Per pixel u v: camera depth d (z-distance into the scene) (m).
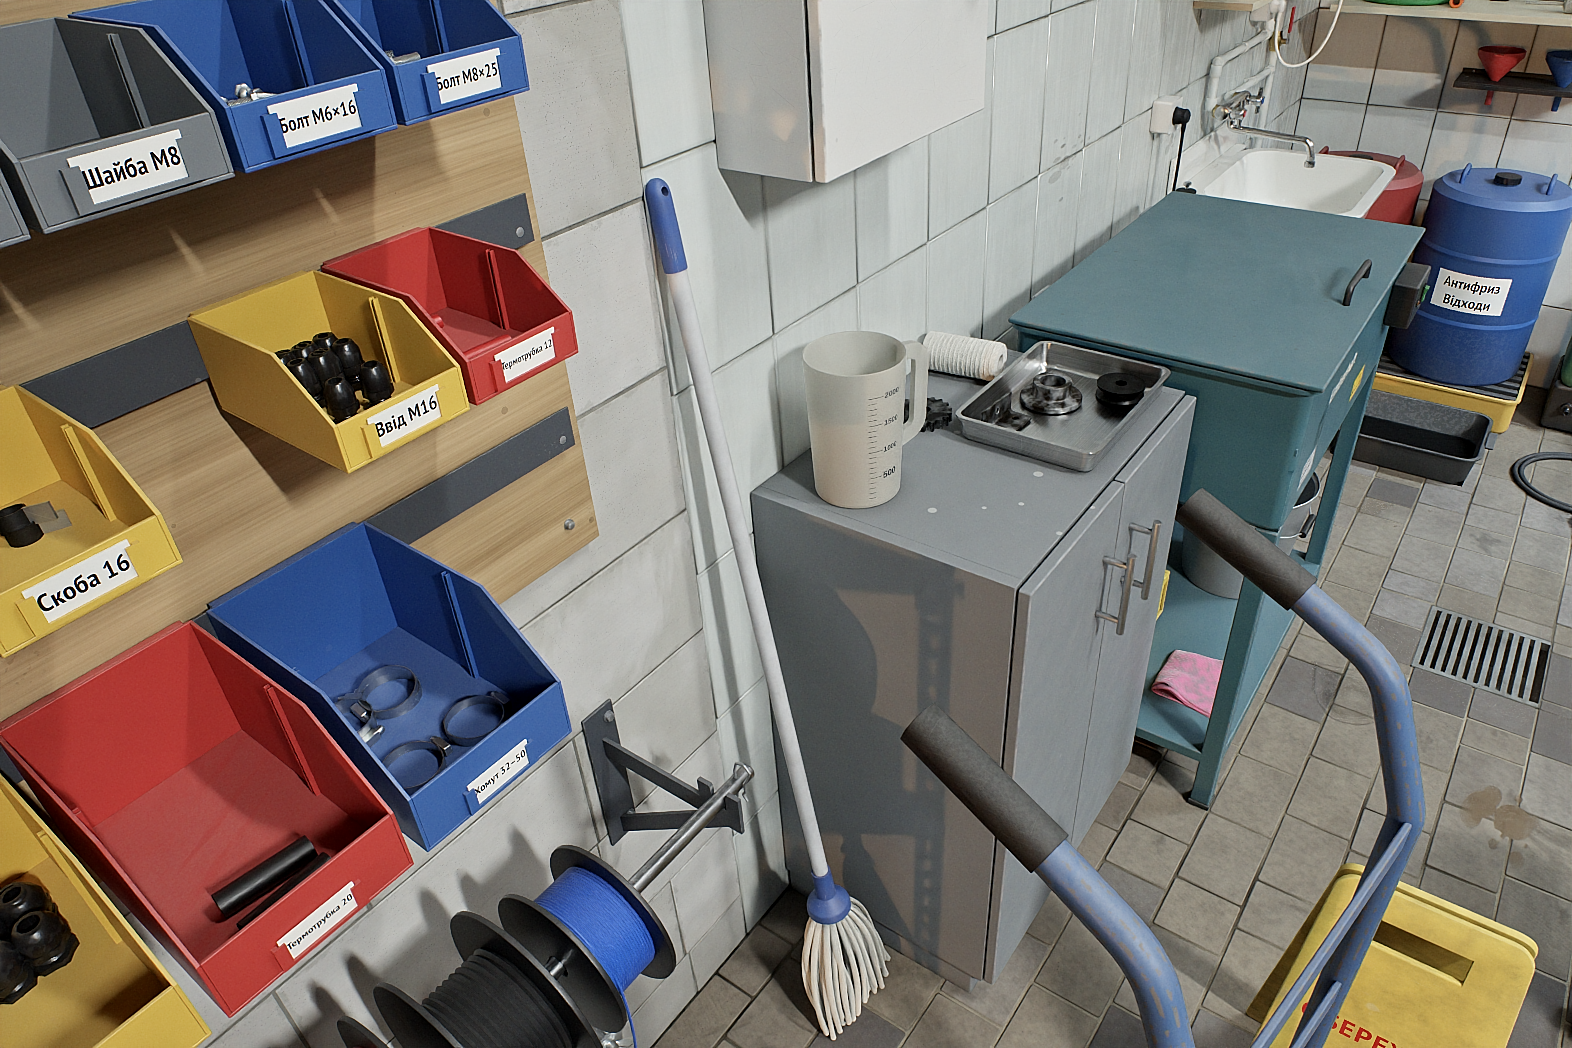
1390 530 2.727
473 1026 0.936
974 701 1.364
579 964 1.009
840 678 1.514
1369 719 2.185
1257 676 2.115
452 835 1.160
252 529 0.839
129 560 0.588
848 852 1.737
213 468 0.797
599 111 1.019
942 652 1.355
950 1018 1.703
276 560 0.865
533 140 0.967
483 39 0.715
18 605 0.544
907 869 1.655
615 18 1.000
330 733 0.763
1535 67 2.914
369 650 0.944
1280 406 1.537
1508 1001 1.109
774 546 1.456
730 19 1.073
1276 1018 0.651
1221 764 2.110
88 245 0.681
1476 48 2.977
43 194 0.501
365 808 0.750
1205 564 2.306
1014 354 1.734
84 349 0.698
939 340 1.657
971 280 1.789
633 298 1.139
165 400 0.752
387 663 0.929
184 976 0.930
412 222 0.873
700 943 1.720
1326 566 2.619
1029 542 1.297
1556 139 2.967
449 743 0.847
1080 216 2.101
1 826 0.728
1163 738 1.996
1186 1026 0.570
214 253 0.749
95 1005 0.666
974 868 1.545
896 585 1.345
